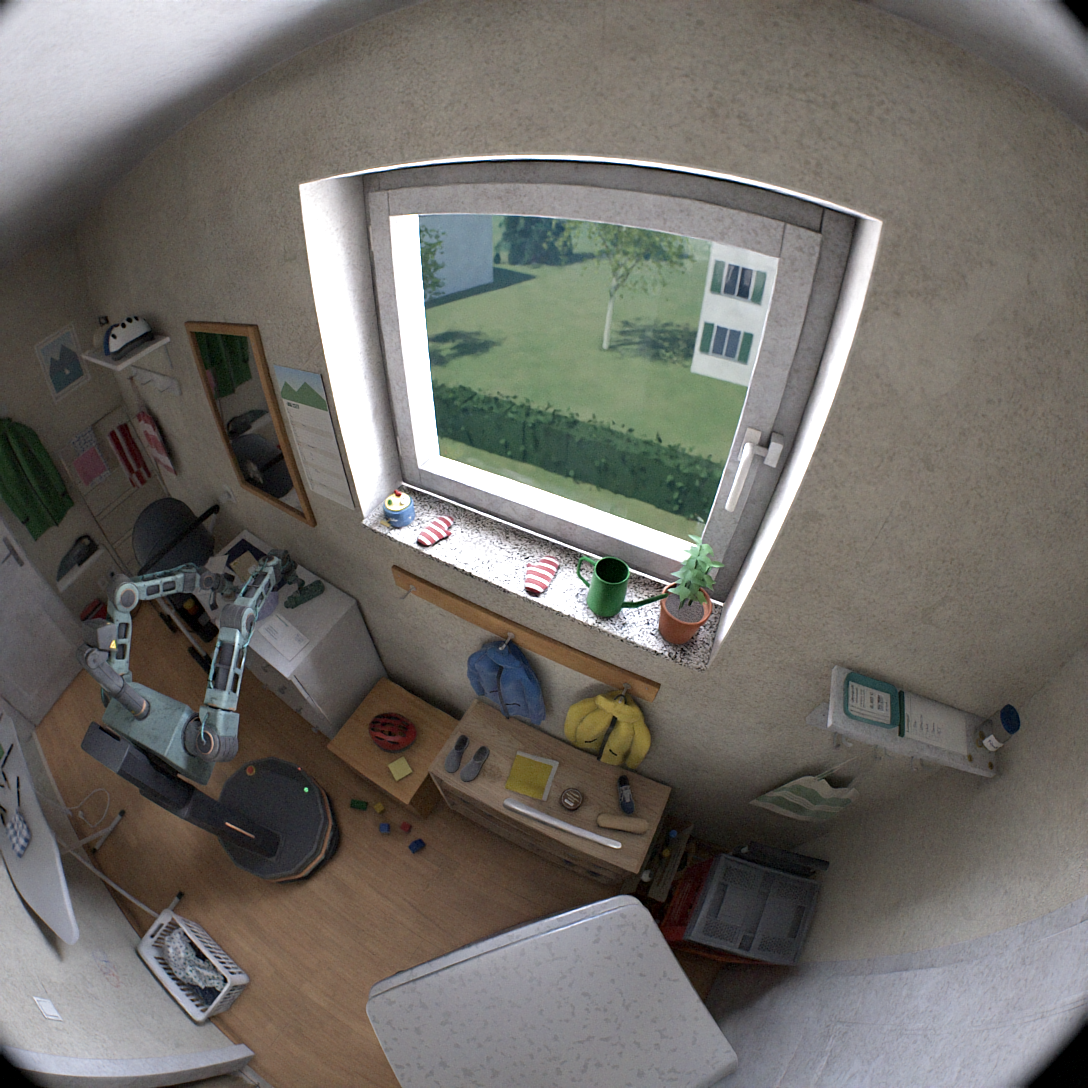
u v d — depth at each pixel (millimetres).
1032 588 441
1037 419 336
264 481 1471
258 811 1487
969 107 179
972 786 599
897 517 548
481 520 1268
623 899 901
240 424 1324
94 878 1053
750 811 1301
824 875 1039
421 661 1729
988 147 196
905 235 340
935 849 611
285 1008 995
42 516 1670
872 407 489
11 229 545
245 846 1188
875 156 302
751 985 938
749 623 821
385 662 1971
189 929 1050
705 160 414
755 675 897
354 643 1714
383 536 1234
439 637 1504
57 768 1484
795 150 352
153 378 1551
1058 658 442
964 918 376
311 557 1672
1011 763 499
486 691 1421
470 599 1250
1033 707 497
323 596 1639
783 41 262
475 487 1203
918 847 680
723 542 928
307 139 601
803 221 517
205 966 950
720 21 278
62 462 1784
